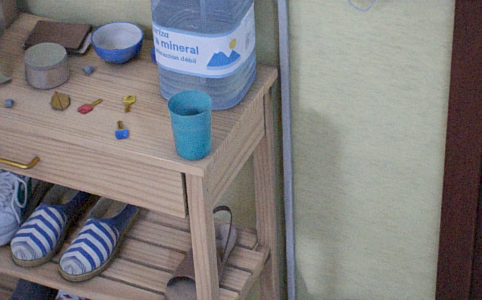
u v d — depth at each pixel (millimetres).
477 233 2423
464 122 2264
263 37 2357
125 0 2447
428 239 2485
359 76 2317
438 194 2406
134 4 2443
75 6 2512
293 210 2595
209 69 2210
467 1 2112
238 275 2532
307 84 2380
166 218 2676
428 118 2308
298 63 2359
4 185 2659
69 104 2305
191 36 2177
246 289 2537
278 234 2656
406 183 2423
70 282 2539
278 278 2702
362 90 2333
